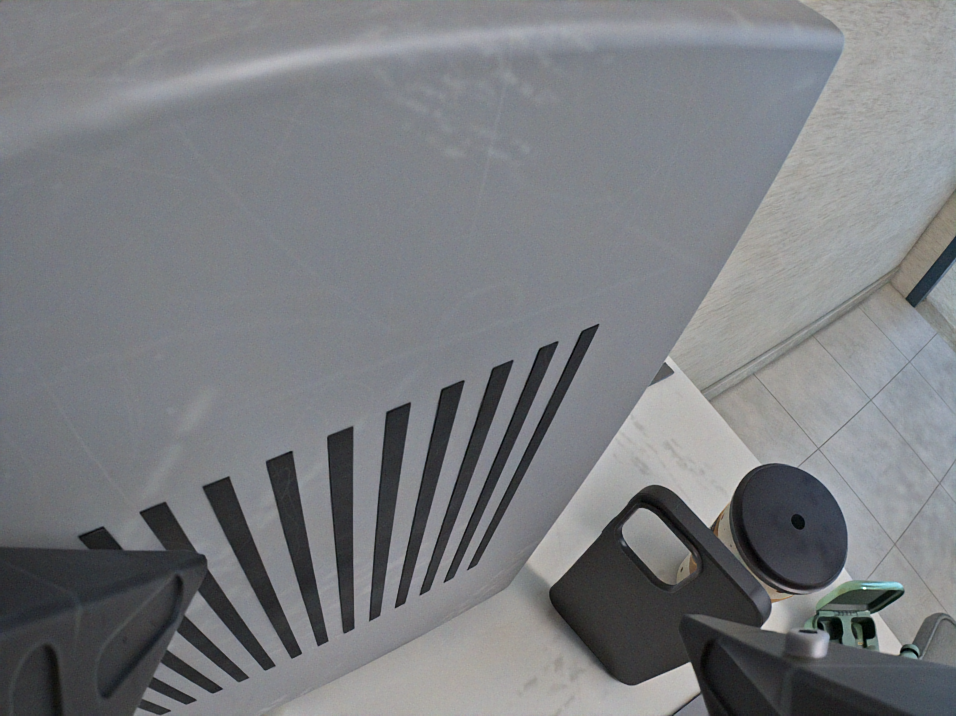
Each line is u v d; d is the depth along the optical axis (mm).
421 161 72
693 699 347
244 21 54
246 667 201
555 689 345
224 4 57
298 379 91
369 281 84
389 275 85
